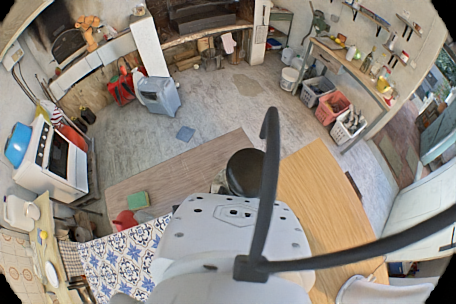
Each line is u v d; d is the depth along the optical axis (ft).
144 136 5.464
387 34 2.066
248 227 0.302
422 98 7.760
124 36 4.295
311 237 1.097
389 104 2.407
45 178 2.304
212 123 5.603
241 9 5.238
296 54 6.815
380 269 0.738
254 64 7.206
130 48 4.868
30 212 1.347
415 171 4.047
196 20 4.486
